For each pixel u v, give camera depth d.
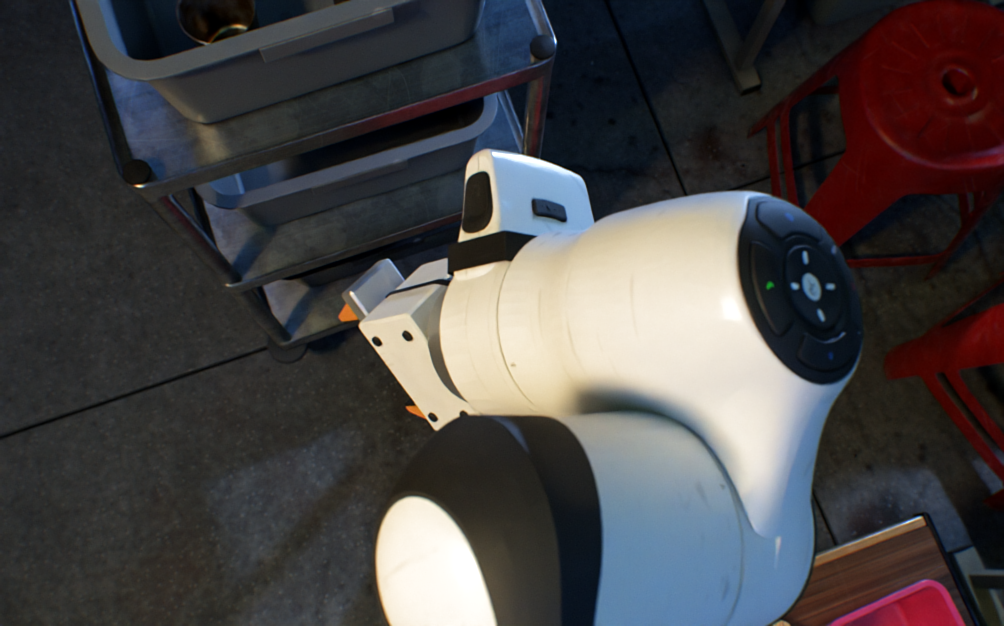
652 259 0.351
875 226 1.901
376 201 1.302
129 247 1.840
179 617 1.682
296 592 1.698
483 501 0.304
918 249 1.892
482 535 0.299
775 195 1.787
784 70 1.977
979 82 1.472
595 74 1.962
